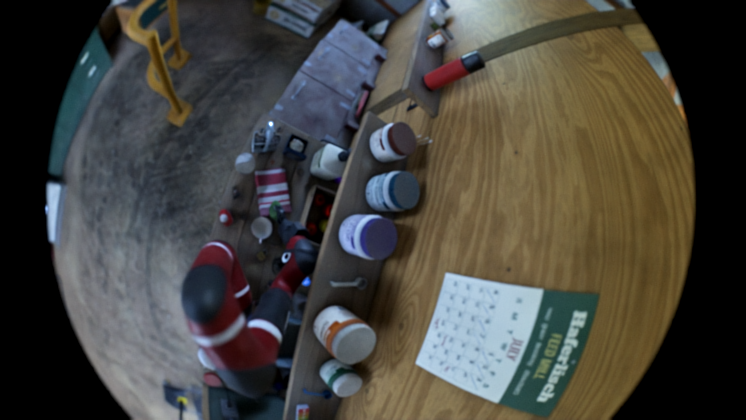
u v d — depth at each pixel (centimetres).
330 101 128.8
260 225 88.4
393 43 165.6
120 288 61.2
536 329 24.4
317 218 106.7
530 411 13.6
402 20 187.3
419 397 35.1
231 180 81.1
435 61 80.3
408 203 59.4
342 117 134.1
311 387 47.4
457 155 60.4
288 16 157.6
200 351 23.7
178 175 118.3
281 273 59.0
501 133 48.7
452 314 41.8
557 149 33.2
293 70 187.5
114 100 55.7
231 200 80.8
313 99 121.2
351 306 60.7
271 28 165.9
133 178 85.7
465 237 48.7
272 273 90.2
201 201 132.5
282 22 166.1
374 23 239.1
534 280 30.0
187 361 90.9
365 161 67.6
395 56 142.8
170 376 68.2
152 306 84.1
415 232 63.5
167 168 110.8
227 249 45.3
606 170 21.1
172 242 111.1
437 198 61.3
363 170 66.9
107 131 56.5
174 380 69.3
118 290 58.6
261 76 165.5
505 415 17.2
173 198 114.8
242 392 16.7
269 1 145.8
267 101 171.4
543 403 12.8
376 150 66.8
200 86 125.6
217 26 122.9
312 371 49.0
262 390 19.0
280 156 97.0
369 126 69.6
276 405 64.6
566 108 31.6
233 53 142.6
